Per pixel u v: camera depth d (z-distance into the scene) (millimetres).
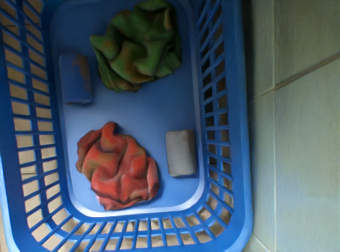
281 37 375
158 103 710
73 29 702
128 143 681
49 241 766
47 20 688
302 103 329
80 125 725
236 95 480
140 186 685
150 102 710
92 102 718
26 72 591
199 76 678
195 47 687
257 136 488
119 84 686
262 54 446
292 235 372
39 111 732
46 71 675
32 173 751
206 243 546
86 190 742
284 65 370
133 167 673
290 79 361
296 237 361
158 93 707
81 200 745
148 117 714
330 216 284
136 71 665
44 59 673
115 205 709
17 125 739
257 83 475
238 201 516
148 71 649
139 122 717
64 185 723
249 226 494
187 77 700
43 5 661
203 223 617
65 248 766
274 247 436
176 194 731
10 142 531
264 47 436
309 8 304
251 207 492
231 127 515
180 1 682
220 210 599
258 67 467
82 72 663
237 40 464
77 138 729
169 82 703
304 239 340
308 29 308
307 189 327
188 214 694
